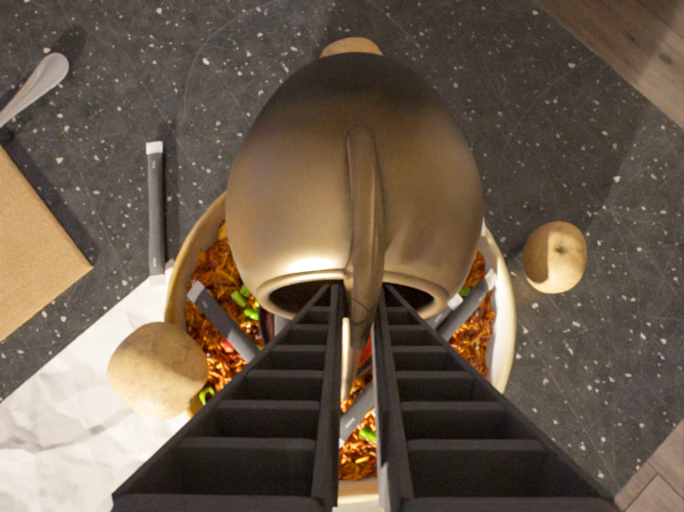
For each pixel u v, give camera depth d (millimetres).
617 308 355
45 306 357
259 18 410
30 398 342
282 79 397
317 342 110
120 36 407
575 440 335
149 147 379
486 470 74
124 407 341
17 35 408
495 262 306
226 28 408
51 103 393
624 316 354
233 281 299
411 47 403
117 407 341
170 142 385
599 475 330
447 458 73
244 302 293
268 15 410
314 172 141
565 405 341
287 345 101
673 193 375
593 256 364
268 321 276
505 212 372
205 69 399
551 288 327
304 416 82
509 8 411
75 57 403
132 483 65
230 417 82
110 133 387
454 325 286
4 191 373
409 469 68
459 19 409
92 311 356
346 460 284
